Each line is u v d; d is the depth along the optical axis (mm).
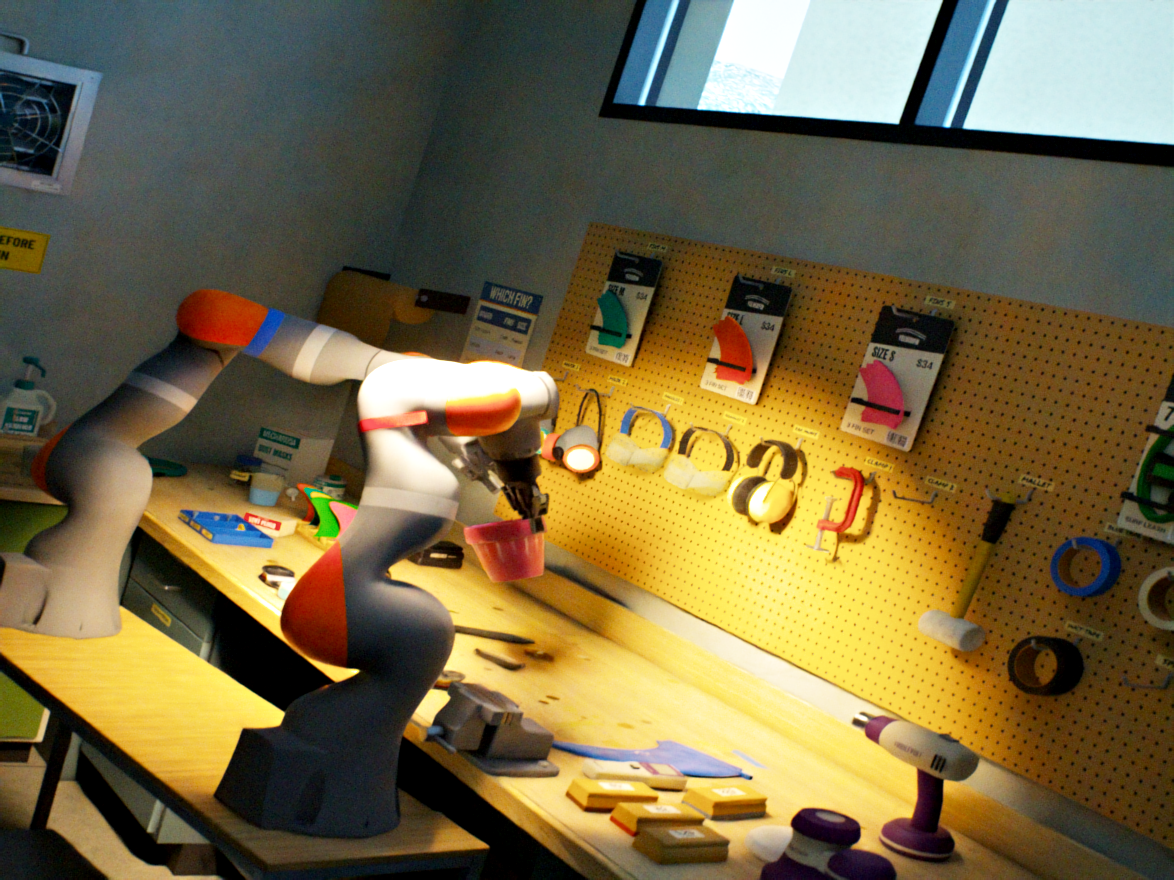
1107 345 2740
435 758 2768
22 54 4299
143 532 4138
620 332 3779
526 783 2628
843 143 3393
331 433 5038
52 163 4442
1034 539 2797
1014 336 2906
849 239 3332
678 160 3849
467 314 4523
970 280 3048
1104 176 2835
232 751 2752
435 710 2917
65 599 3188
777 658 3300
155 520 3987
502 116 4548
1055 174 2924
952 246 3099
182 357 3281
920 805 2661
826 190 3412
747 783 2857
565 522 3932
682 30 4179
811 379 3315
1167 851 2521
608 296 3837
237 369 4838
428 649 2471
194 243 4663
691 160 3808
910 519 3035
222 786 2517
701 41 4213
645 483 3703
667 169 3879
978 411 2945
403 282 4857
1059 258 2886
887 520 3082
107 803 4208
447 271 4653
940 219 3135
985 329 2963
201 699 2988
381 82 4760
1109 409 2715
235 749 2502
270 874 2334
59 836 3423
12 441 4424
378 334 4510
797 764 3030
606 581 3806
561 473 3979
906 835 2639
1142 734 2562
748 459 3326
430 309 4510
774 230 3526
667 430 3601
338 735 2469
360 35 4688
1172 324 2674
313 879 2383
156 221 4595
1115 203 2807
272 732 2485
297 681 3843
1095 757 2625
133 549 4182
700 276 3665
